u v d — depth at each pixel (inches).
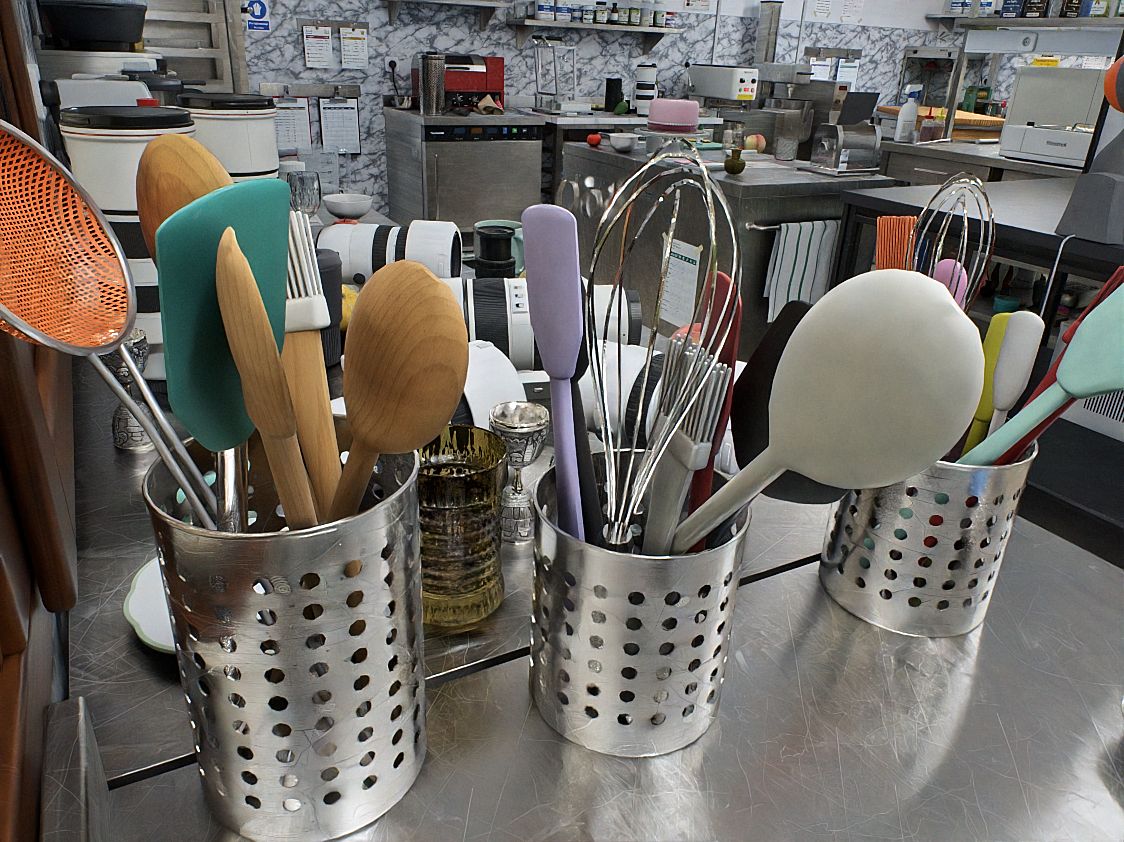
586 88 214.15
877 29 252.25
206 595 13.68
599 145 133.98
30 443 17.44
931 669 21.42
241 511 13.29
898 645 22.25
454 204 179.94
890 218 22.63
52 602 18.93
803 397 12.37
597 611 17.82
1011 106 159.97
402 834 16.31
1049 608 24.06
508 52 200.83
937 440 10.95
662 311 118.98
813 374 12.06
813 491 14.50
